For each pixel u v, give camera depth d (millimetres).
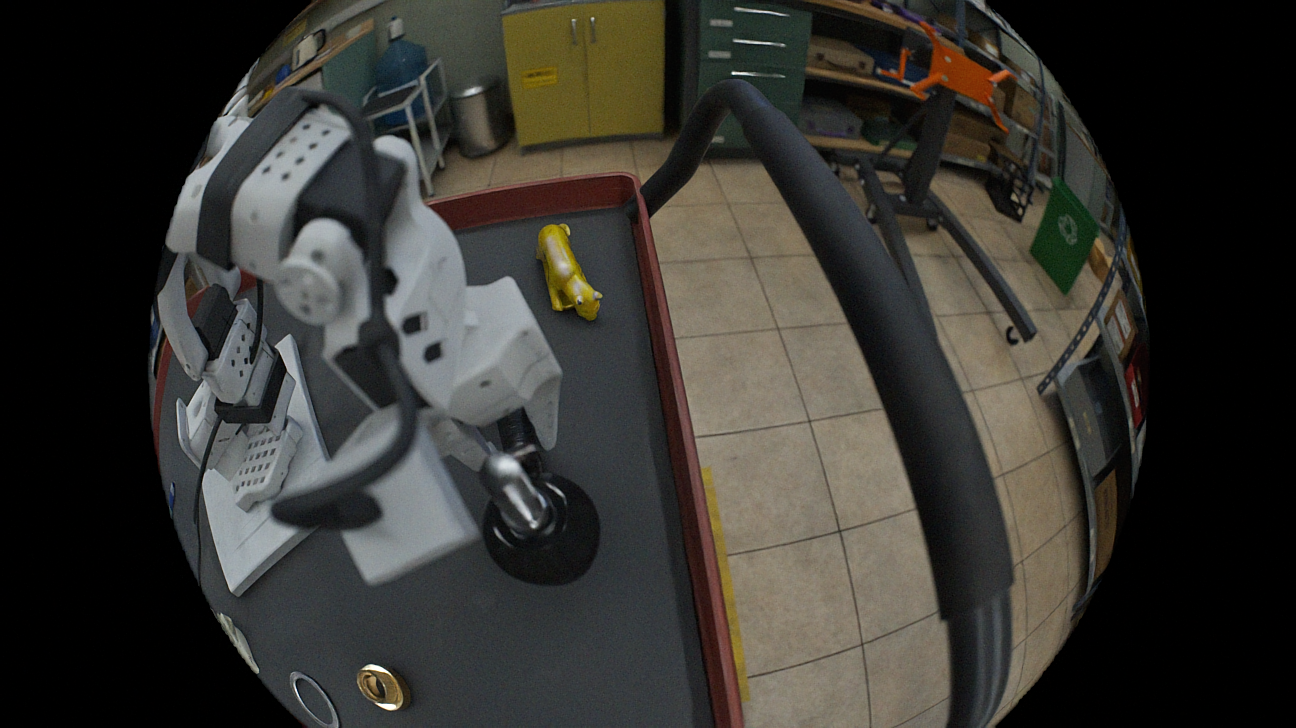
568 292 300
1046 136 2011
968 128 1712
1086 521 876
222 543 184
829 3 1152
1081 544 829
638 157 1878
